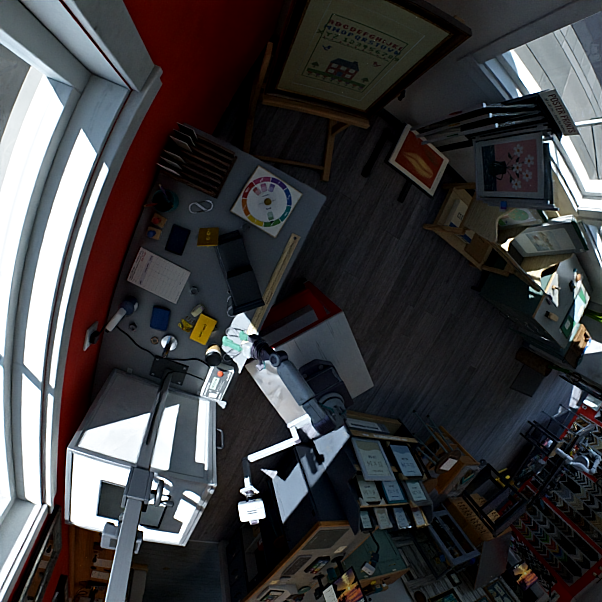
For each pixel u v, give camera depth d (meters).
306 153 1.705
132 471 0.560
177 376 1.085
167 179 0.860
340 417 0.987
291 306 1.774
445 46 0.616
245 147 1.535
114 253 0.781
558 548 3.809
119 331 0.966
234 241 0.890
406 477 1.992
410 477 2.018
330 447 2.223
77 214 0.455
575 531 3.726
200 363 1.106
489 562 3.077
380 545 3.124
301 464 2.139
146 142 0.626
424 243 2.177
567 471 3.471
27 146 0.348
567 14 0.482
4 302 0.411
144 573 2.475
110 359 0.985
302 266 1.944
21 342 0.472
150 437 0.705
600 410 4.395
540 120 0.878
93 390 0.997
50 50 0.251
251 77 1.447
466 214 1.735
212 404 1.144
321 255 1.958
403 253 2.147
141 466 0.599
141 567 2.500
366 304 2.191
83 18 0.196
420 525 1.830
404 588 2.858
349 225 1.947
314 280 2.002
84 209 0.460
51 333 0.505
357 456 1.986
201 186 0.893
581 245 1.416
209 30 0.557
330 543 1.712
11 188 0.360
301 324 1.721
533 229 1.545
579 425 4.697
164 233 0.915
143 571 2.492
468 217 1.678
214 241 0.896
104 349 0.966
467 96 1.127
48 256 0.448
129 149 0.551
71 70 0.315
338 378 1.243
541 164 0.938
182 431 0.915
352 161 1.805
